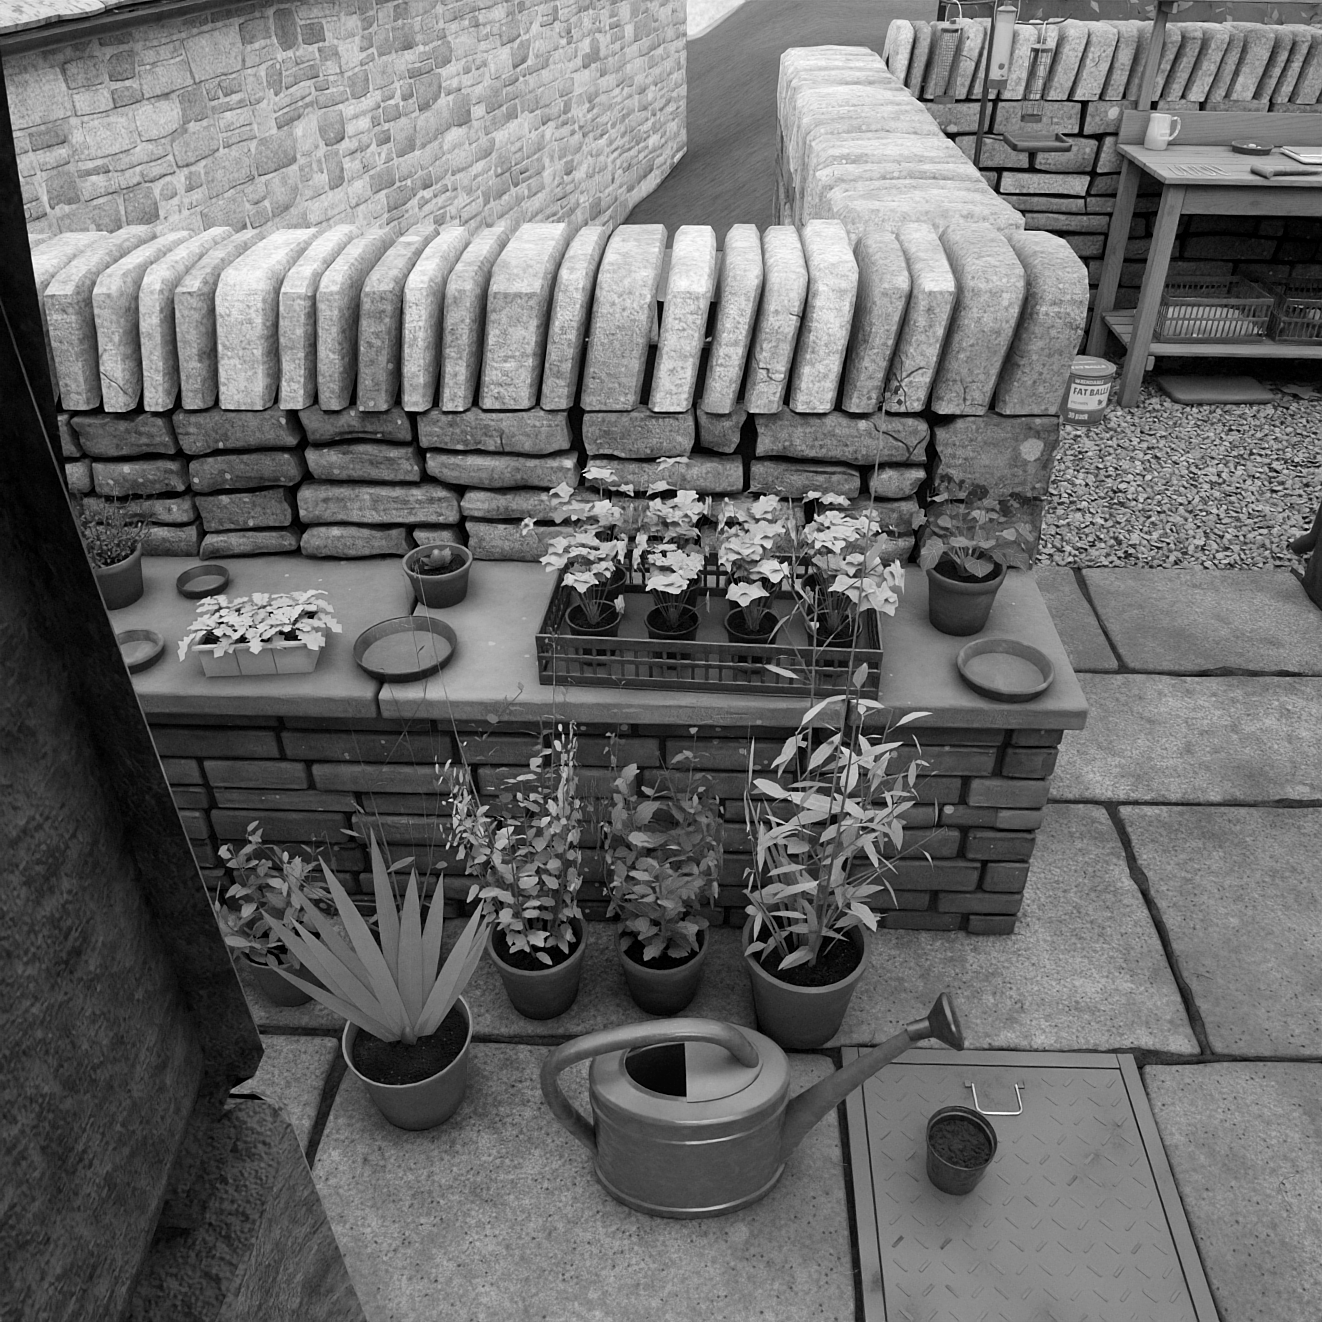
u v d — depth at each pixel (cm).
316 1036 200.1
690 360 194.6
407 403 201.5
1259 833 238.2
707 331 224.7
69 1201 16.5
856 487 207.6
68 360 200.8
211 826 211.6
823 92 349.1
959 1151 172.1
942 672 188.8
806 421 201.6
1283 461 388.0
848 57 412.8
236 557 224.2
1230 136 419.4
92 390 205.0
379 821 198.1
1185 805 247.4
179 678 190.3
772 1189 174.2
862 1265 164.5
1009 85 417.7
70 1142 16.6
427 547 210.5
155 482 213.5
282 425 205.8
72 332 197.7
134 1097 18.9
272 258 198.6
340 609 207.6
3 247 13.8
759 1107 158.6
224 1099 22.2
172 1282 20.4
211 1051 22.1
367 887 217.8
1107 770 255.6
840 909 184.5
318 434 206.2
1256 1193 172.6
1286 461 388.7
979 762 191.3
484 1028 201.1
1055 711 180.9
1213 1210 170.5
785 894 168.1
